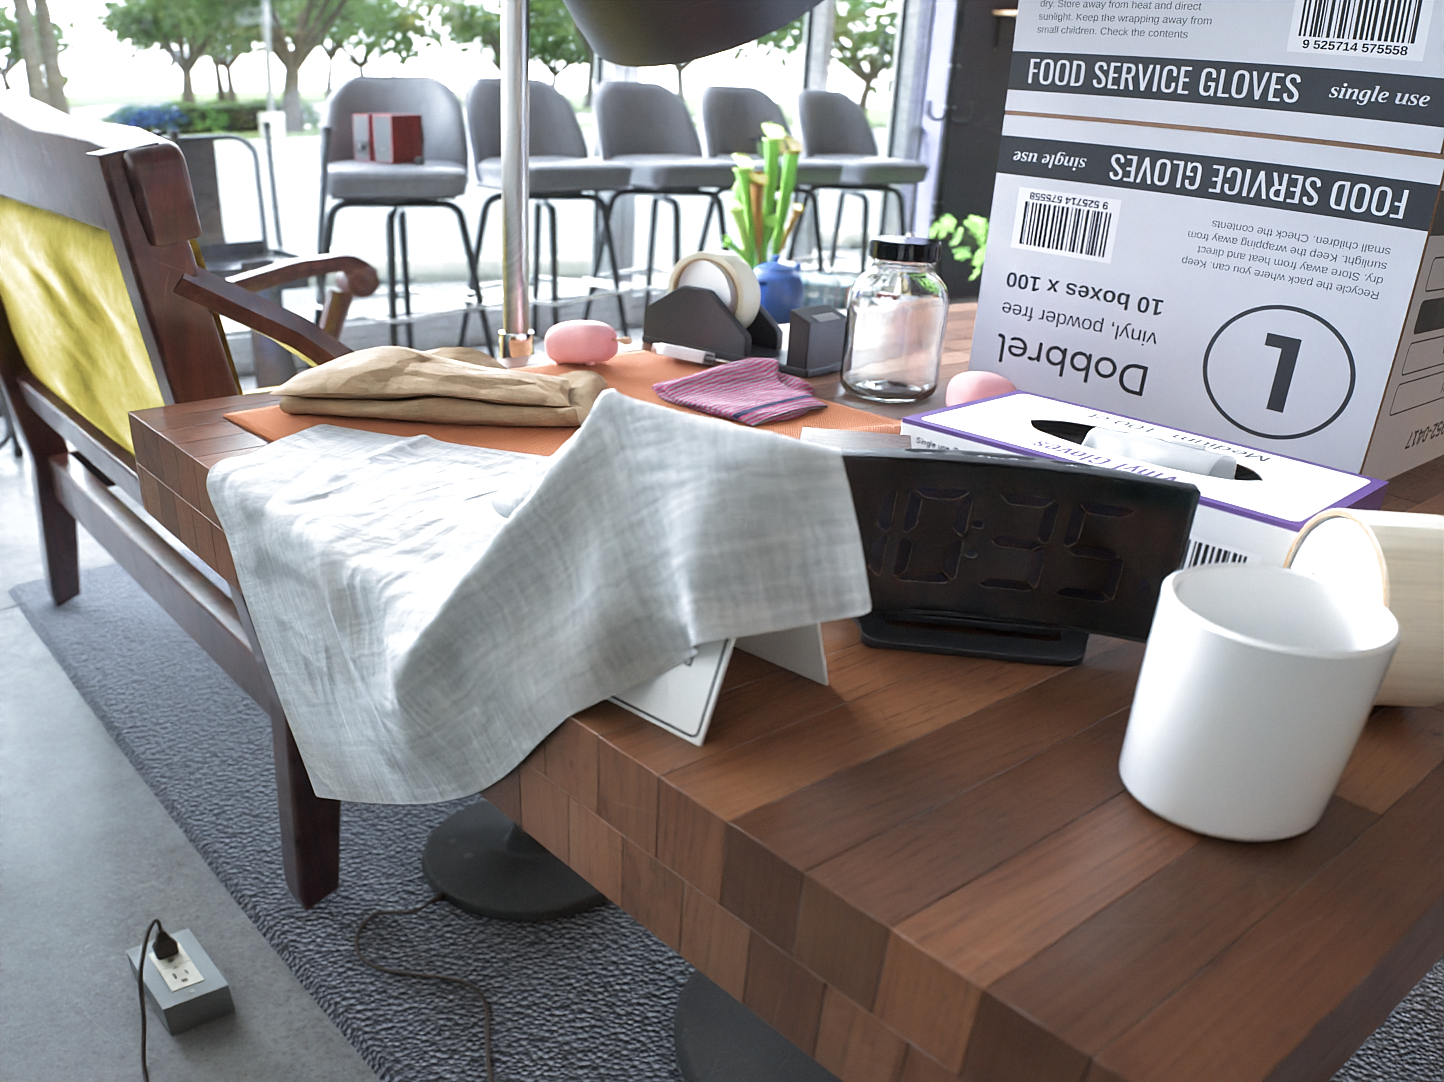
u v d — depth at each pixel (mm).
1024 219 945
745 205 2599
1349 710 386
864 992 390
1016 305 977
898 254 928
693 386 957
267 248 3485
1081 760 469
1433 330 795
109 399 1397
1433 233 726
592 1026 1206
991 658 548
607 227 3869
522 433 853
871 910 378
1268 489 606
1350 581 494
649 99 4093
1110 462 637
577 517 501
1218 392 866
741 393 952
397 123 3248
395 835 1502
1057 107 894
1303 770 396
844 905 385
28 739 1681
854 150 4733
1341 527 505
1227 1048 322
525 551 514
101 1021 1177
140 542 1609
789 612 448
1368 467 811
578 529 502
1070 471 522
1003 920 375
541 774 522
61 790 1567
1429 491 829
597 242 4431
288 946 1295
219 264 3275
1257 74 767
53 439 1947
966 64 4994
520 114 1034
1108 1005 339
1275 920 376
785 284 2490
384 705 599
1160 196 852
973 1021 353
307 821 1297
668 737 474
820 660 511
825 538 443
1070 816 431
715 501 448
